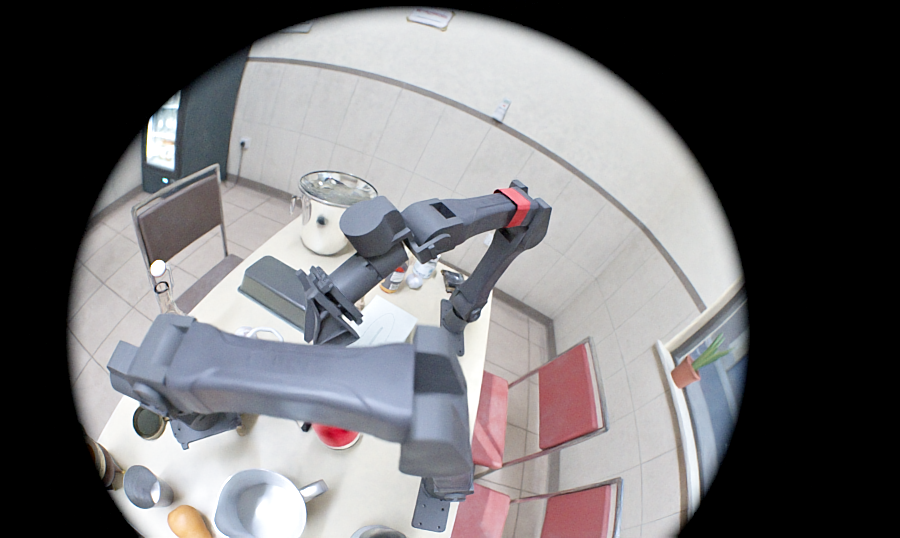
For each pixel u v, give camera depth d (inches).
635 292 57.85
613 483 23.30
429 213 15.54
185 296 34.56
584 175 57.63
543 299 88.52
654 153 44.74
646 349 48.58
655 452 35.64
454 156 64.85
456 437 7.19
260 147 72.14
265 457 18.51
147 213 22.69
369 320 26.05
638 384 47.21
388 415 6.98
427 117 58.61
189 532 11.31
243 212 76.21
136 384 6.53
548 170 60.23
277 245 31.49
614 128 45.38
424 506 20.28
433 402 7.09
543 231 20.58
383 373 7.60
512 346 82.50
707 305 34.77
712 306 33.85
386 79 52.46
